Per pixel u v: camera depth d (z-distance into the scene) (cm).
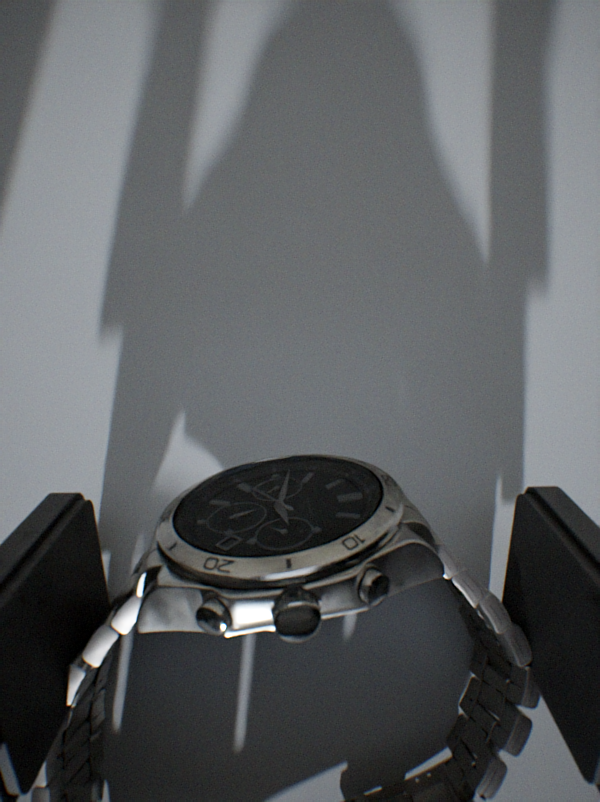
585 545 7.7
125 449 11.6
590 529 8.1
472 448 11.9
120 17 13.8
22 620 7.2
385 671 10.9
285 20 14.0
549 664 8.4
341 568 7.4
